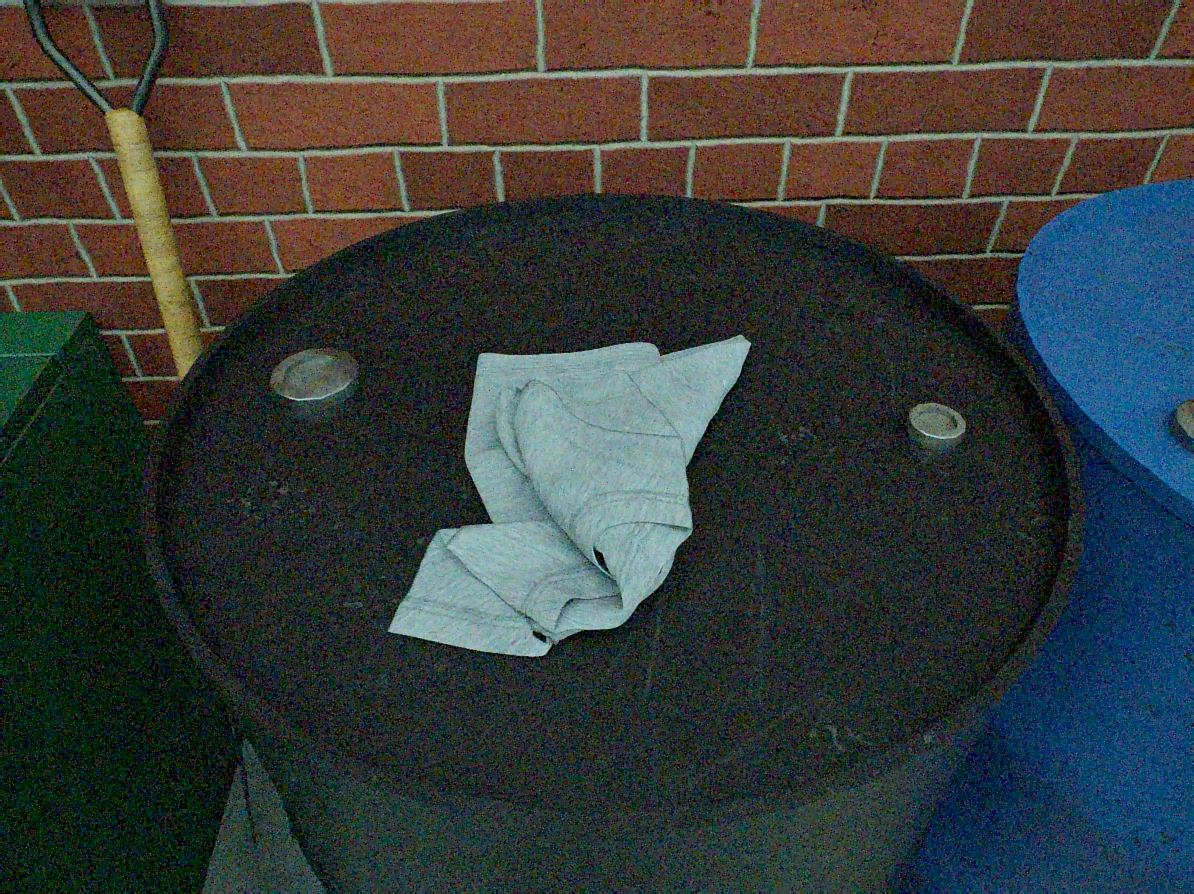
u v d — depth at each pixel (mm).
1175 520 499
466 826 358
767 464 525
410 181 933
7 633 851
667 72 868
